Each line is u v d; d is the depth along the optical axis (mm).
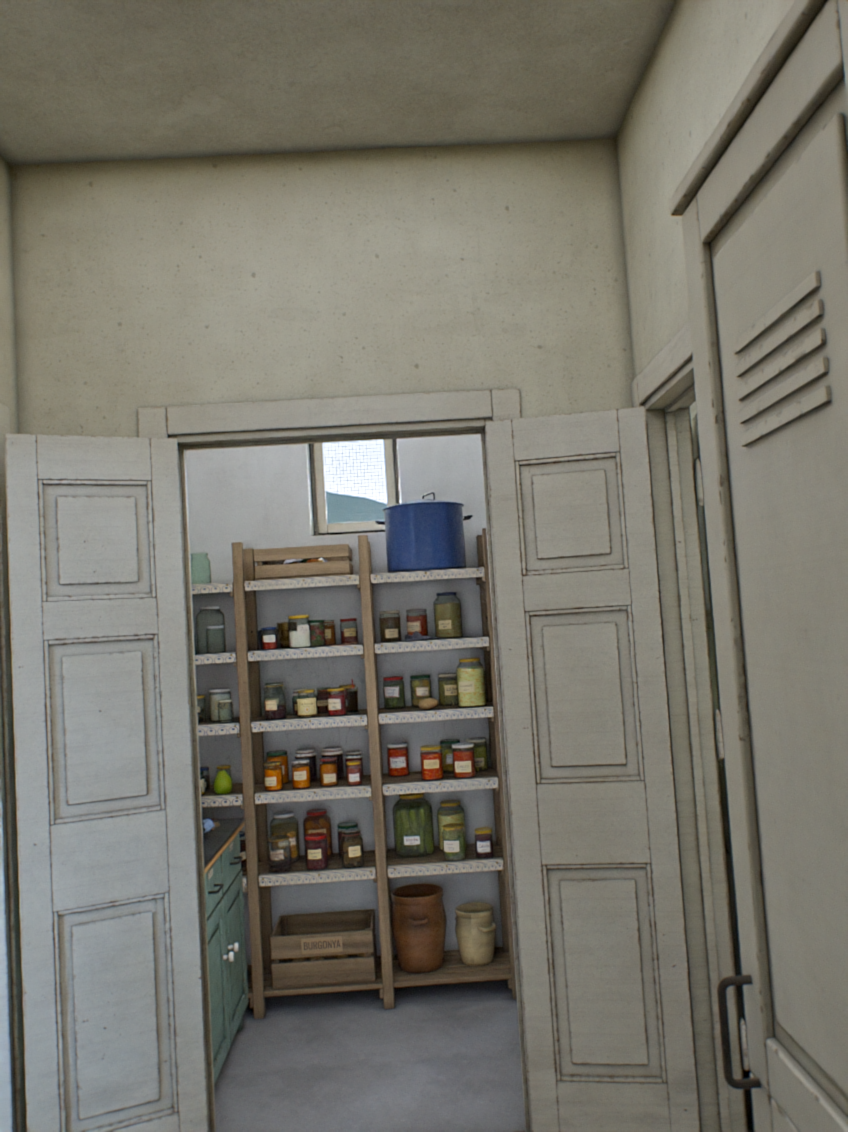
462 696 3860
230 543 4151
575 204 2851
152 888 2572
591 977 2601
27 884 2441
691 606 2682
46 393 2767
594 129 2808
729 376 925
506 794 2774
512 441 2712
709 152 909
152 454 2669
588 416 2677
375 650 3811
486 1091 3020
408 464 4197
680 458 2709
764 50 768
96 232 2802
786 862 854
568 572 2668
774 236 800
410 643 3817
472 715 3806
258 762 4053
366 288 2815
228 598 4135
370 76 2471
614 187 2858
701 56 2090
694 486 2728
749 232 854
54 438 2561
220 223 2815
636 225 2695
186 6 2156
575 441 2680
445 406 2787
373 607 4112
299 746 4102
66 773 2509
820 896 787
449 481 4197
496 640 2803
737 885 977
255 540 4155
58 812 2498
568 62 2463
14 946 2493
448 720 4128
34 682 2488
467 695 3847
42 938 2445
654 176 2494
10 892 2501
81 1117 2454
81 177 2812
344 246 2822
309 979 3738
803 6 696
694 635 2677
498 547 2703
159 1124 2529
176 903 2595
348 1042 3444
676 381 2413
